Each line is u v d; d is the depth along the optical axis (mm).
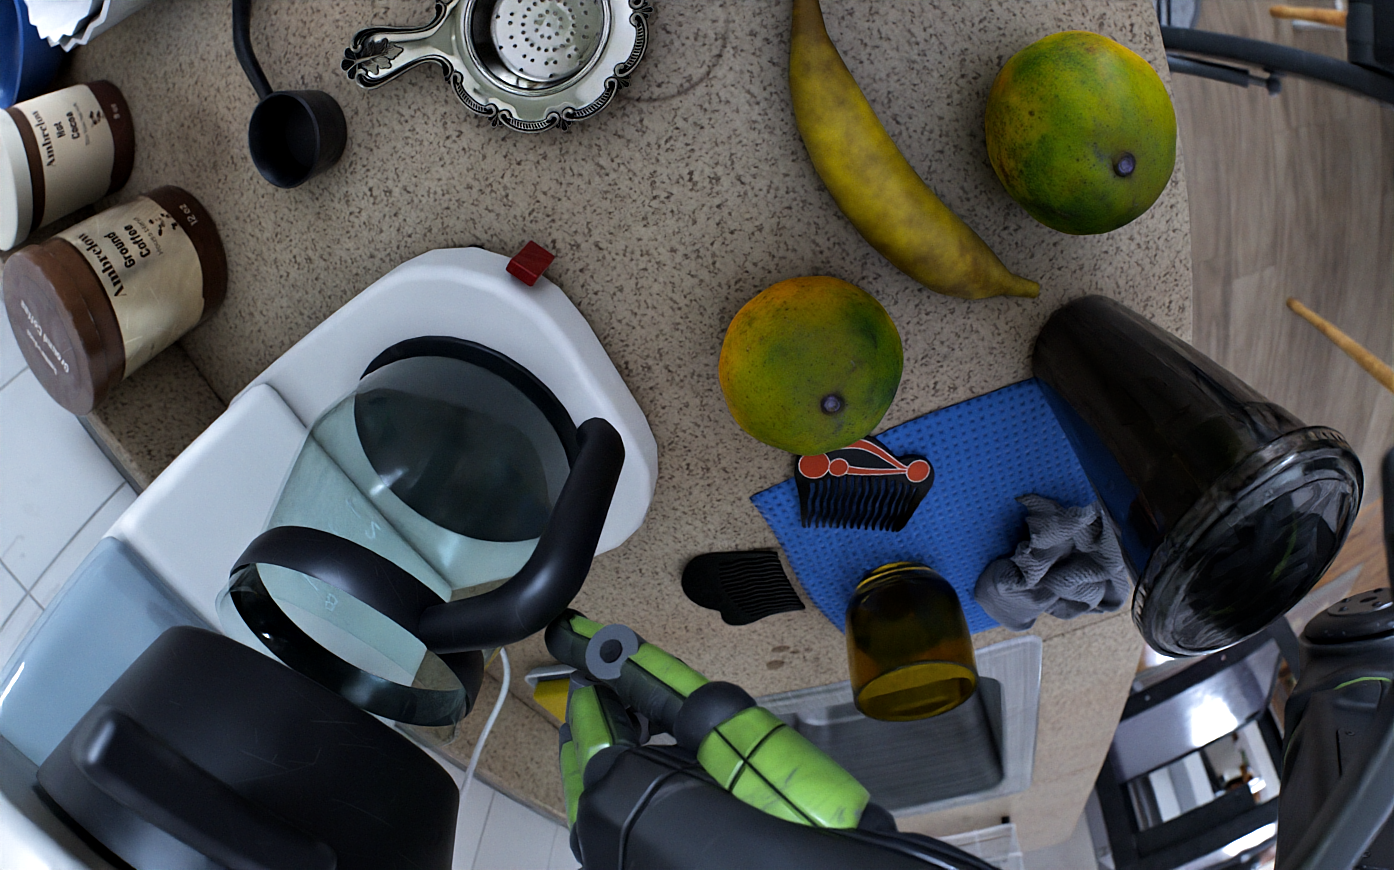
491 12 185
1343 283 873
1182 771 1565
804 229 235
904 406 282
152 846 63
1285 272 919
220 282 265
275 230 253
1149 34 154
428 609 161
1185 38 415
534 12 188
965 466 299
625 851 101
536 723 532
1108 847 806
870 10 176
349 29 190
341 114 212
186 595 187
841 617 388
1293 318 980
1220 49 379
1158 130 132
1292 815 85
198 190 238
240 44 167
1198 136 811
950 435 288
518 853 464
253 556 149
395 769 122
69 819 62
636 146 221
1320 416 1123
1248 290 978
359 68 189
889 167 188
